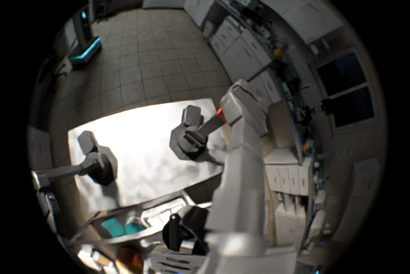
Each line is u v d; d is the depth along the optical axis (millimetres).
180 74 1365
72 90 603
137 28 1134
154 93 1173
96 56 787
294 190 1156
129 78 1047
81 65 649
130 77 1054
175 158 540
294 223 1152
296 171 1101
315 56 676
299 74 1091
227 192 70
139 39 1144
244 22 895
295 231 1112
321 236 739
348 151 646
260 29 1010
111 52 919
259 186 85
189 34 1602
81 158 303
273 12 786
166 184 495
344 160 716
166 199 588
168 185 498
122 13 940
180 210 252
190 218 205
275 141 1894
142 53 1154
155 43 1264
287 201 1409
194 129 415
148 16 1259
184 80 1376
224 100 164
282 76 1141
